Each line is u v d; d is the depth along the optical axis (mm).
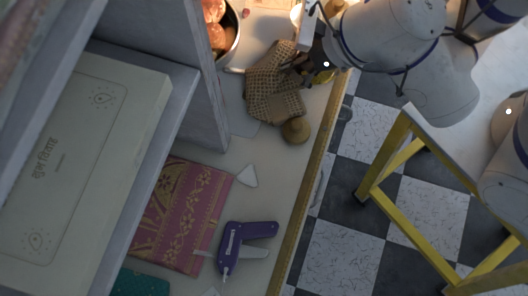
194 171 1054
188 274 985
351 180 1869
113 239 656
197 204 1029
